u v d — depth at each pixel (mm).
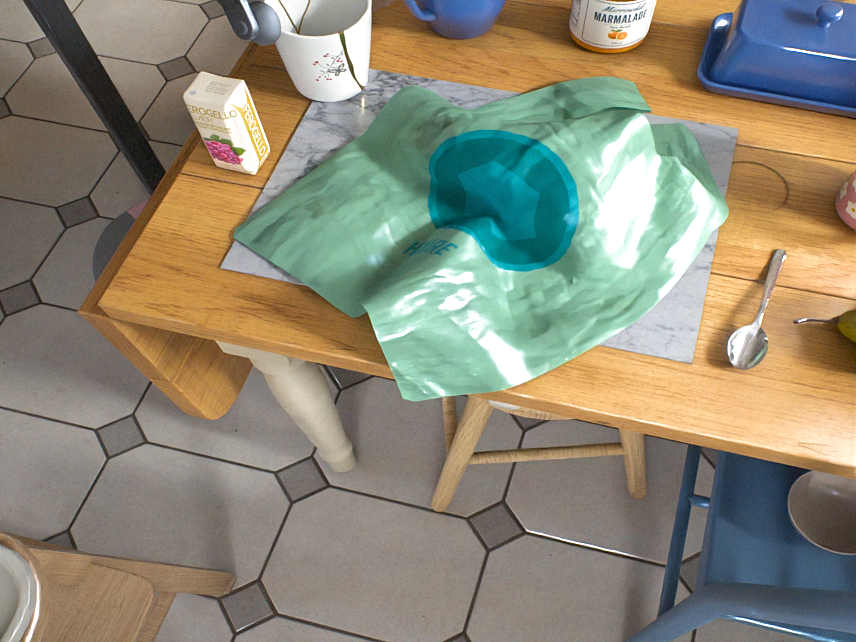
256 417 1405
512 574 1263
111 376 1451
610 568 1265
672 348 637
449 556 1279
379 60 808
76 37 1068
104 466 1368
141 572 1049
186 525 1313
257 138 706
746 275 672
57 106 1787
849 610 485
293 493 1336
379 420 1397
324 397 1008
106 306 671
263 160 738
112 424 1406
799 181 721
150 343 782
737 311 655
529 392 623
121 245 738
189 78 1822
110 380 1447
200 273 684
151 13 1934
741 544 844
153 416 1410
